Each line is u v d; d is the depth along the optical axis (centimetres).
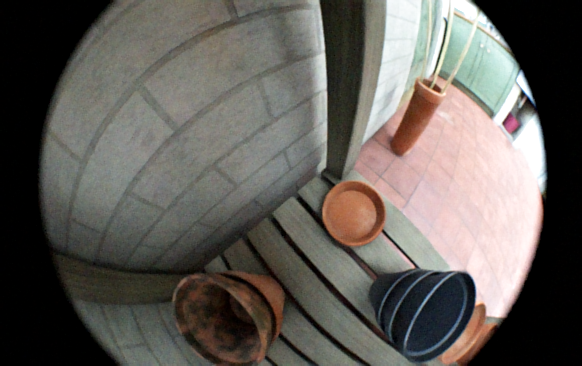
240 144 20.5
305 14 10.9
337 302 20.7
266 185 32.5
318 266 24.8
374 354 12.4
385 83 36.2
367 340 14.9
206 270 27.3
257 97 17.0
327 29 9.3
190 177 17.9
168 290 16.6
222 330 12.9
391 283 13.8
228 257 28.2
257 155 24.5
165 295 15.0
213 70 11.2
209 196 22.9
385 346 12.8
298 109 23.1
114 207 10.1
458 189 40.4
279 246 27.8
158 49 5.9
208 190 21.9
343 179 31.9
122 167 9.5
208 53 9.5
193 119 13.4
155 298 12.7
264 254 27.5
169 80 8.8
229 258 28.1
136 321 8.2
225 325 14.2
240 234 40.5
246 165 24.3
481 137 45.9
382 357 11.2
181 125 12.8
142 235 16.0
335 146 24.7
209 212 25.4
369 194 27.8
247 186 28.2
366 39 7.9
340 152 24.7
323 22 8.8
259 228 30.3
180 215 20.5
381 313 12.3
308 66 17.8
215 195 23.7
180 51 7.5
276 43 12.7
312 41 14.7
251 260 27.3
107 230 9.8
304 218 29.6
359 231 25.6
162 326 12.8
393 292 12.4
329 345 16.1
